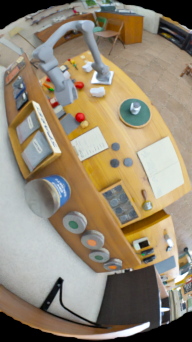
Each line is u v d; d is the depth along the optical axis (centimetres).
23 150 29.5
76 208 28.3
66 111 64.4
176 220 129.3
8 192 22.8
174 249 53.0
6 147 27.8
